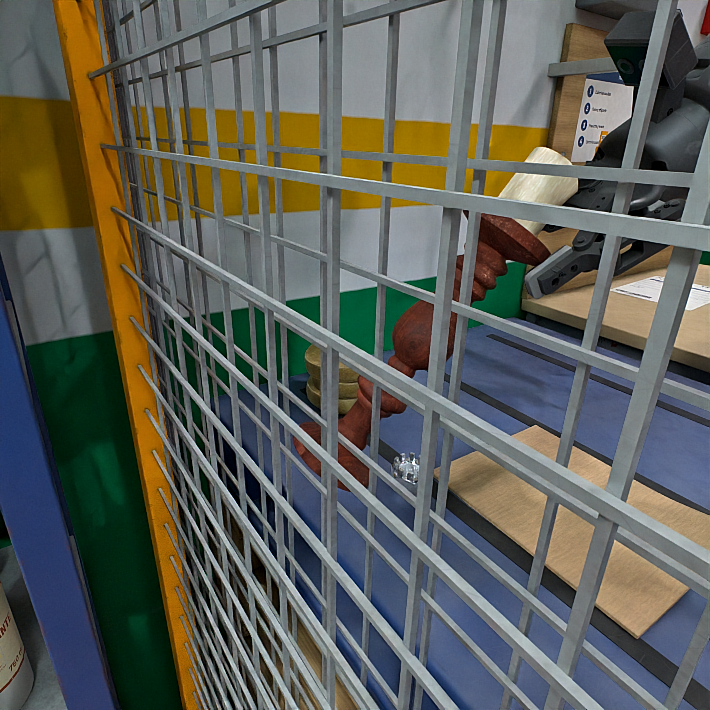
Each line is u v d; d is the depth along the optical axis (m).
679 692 0.144
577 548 0.530
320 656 0.690
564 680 0.110
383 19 0.795
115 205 0.423
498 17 0.146
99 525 0.806
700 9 1.303
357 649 0.320
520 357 1.008
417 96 0.882
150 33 0.620
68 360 0.694
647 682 0.403
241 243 0.783
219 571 0.380
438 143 0.946
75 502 0.769
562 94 1.073
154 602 0.923
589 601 0.102
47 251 0.635
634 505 0.595
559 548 0.529
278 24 0.704
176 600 0.609
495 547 0.532
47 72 0.575
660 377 0.082
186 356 0.794
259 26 0.166
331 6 0.129
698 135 0.337
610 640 0.437
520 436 0.729
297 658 0.267
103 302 0.694
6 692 0.480
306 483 0.622
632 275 1.529
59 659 0.361
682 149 0.337
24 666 0.505
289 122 0.762
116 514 0.817
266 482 0.247
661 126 0.342
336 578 0.198
